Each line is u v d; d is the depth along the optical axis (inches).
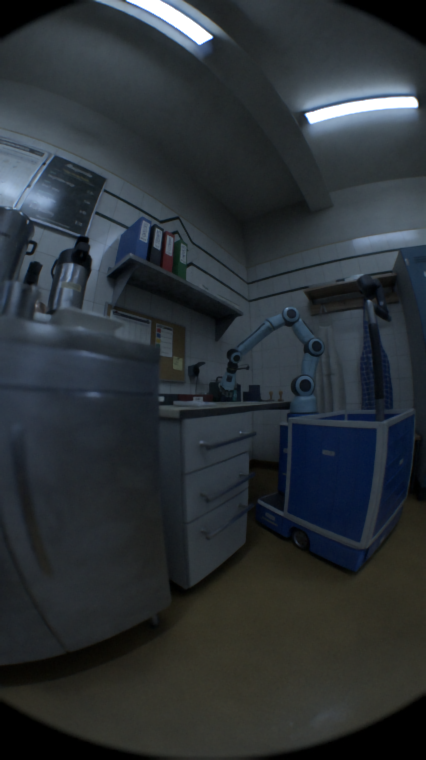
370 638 7.61
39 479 10.19
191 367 64.60
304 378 47.55
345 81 18.52
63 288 26.94
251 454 92.05
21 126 19.20
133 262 43.17
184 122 47.53
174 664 9.28
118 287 45.56
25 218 21.47
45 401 11.36
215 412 29.55
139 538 15.01
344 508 25.82
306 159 53.84
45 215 32.15
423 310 39.63
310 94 29.29
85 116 33.16
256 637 13.50
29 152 24.21
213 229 84.11
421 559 16.71
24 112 17.20
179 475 24.35
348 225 71.84
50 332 12.50
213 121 47.40
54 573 8.77
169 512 24.93
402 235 56.49
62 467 11.58
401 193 53.21
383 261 63.08
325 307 77.60
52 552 9.32
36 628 5.16
